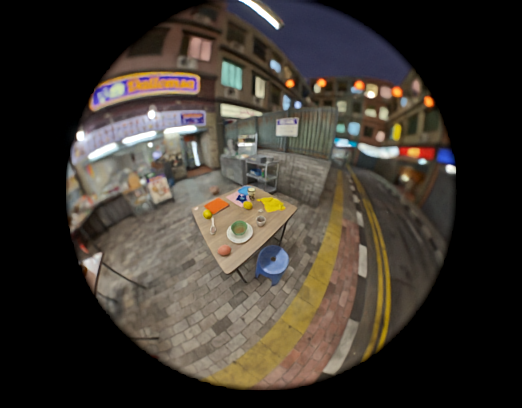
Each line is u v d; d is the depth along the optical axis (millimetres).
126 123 990
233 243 542
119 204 927
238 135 3177
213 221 648
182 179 3512
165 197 1832
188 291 599
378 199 2319
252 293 715
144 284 417
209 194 2467
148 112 1369
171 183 2831
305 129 1650
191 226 1454
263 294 708
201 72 1848
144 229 1116
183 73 1506
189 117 2663
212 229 621
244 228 633
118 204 904
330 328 287
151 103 1404
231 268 404
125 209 1074
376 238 1057
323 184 1724
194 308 464
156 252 858
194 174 4069
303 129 1681
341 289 609
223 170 3308
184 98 2197
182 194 2409
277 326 414
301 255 1107
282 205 889
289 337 306
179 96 2001
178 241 1139
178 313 355
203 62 1716
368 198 2394
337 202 2224
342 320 310
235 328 384
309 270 911
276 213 806
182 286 623
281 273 623
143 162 3489
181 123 2549
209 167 4974
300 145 1871
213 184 3043
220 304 571
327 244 1208
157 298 376
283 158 2183
